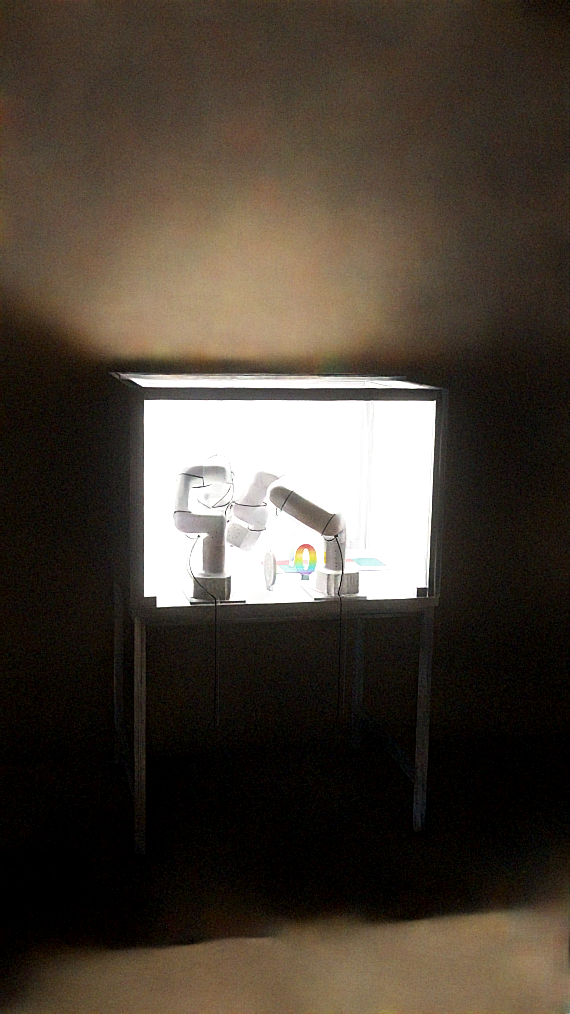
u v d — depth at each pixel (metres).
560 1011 3.140
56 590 4.666
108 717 4.797
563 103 4.766
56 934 3.472
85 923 3.538
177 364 4.618
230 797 4.470
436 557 3.993
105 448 4.614
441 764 4.840
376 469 4.683
